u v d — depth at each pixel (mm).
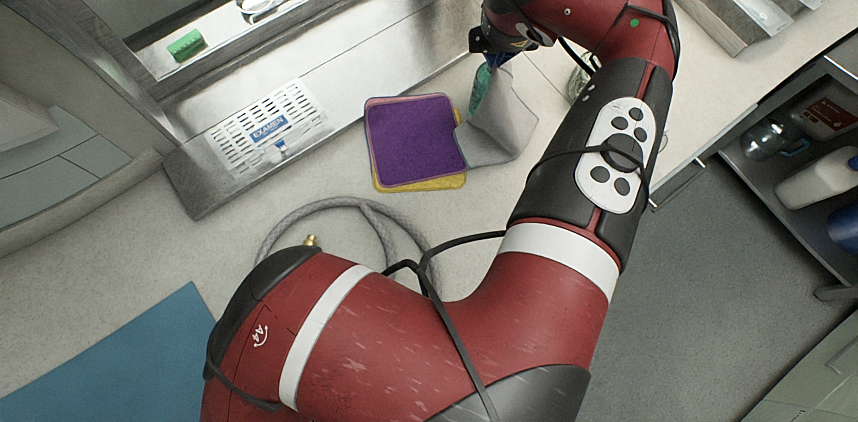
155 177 860
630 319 1715
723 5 1002
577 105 389
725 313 1739
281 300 279
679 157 930
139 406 730
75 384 736
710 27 1023
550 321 280
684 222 1851
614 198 323
